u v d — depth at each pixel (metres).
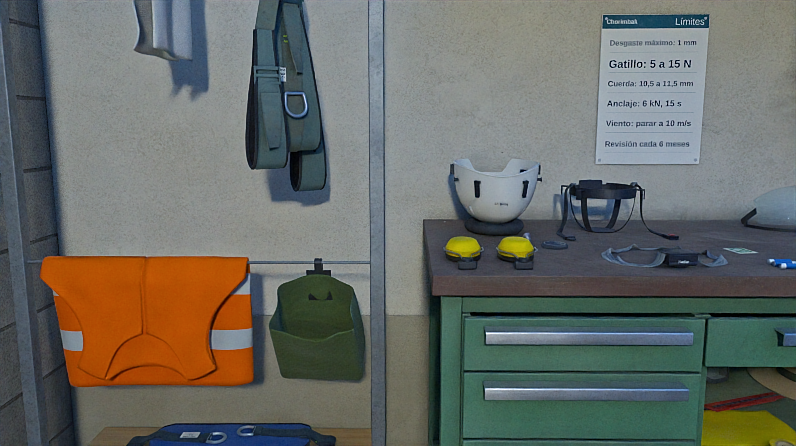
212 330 1.560
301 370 1.538
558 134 1.824
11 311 1.676
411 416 1.963
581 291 1.178
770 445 1.325
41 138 1.813
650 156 1.825
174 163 1.858
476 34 1.785
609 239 1.530
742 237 1.553
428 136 1.832
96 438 1.845
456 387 1.248
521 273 1.191
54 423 1.882
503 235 1.586
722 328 1.197
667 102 1.800
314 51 1.800
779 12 1.761
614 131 1.816
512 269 1.224
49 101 1.836
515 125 1.823
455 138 1.831
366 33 1.790
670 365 1.210
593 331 1.174
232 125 1.837
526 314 1.498
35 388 1.558
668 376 1.213
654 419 1.227
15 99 1.475
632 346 1.205
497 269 1.224
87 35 1.805
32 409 1.566
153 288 1.492
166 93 1.827
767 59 1.781
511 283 1.178
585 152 1.831
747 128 1.812
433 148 1.837
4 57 1.435
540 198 1.854
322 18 1.786
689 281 1.171
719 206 1.848
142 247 1.899
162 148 1.852
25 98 1.737
